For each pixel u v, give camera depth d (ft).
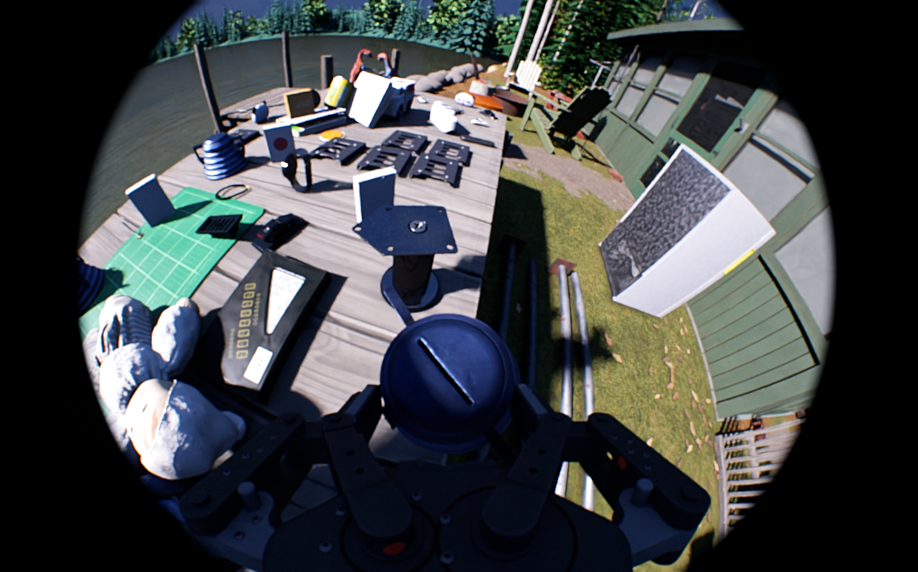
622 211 6.575
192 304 0.637
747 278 3.032
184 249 0.851
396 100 2.119
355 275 1.063
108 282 0.559
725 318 3.394
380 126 2.166
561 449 0.186
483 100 5.125
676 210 2.760
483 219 1.542
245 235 1.029
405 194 1.516
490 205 1.653
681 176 2.700
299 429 0.226
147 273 0.697
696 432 2.511
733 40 2.637
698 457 2.219
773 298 2.352
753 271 2.906
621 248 4.211
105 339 0.289
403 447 0.690
